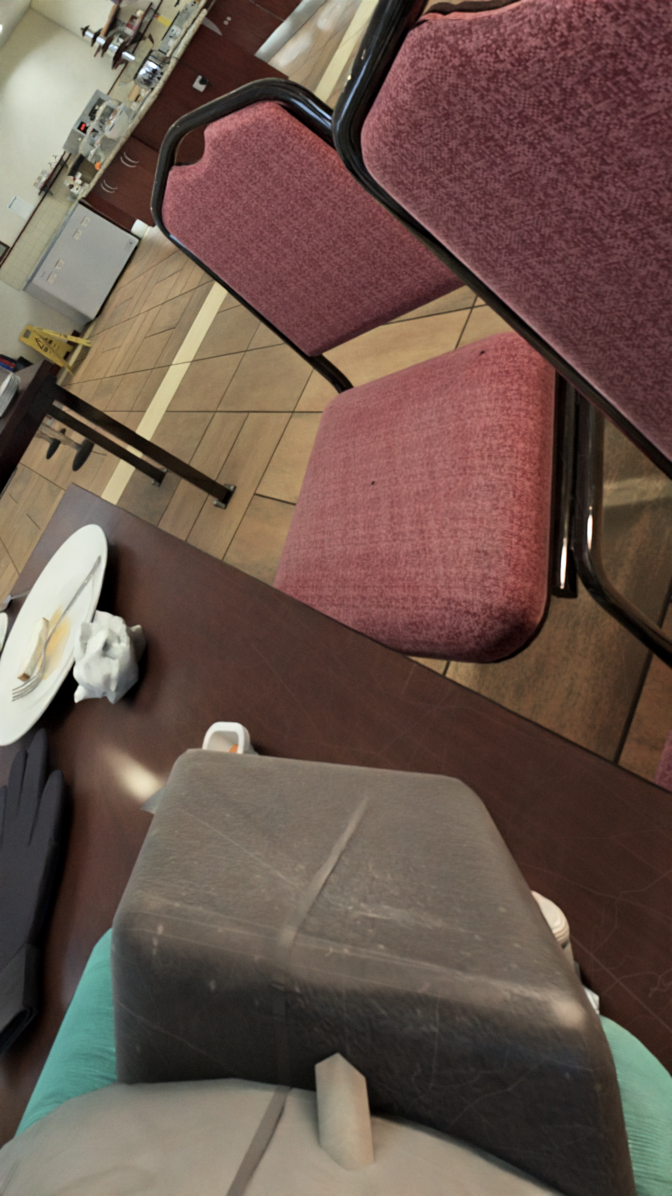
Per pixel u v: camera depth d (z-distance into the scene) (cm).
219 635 48.9
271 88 85.8
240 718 41.6
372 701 33.2
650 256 35.7
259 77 425.3
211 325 341.7
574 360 45.6
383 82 43.2
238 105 90.7
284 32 593.5
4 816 60.3
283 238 98.0
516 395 73.3
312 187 89.1
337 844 5.5
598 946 19.9
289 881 5.0
